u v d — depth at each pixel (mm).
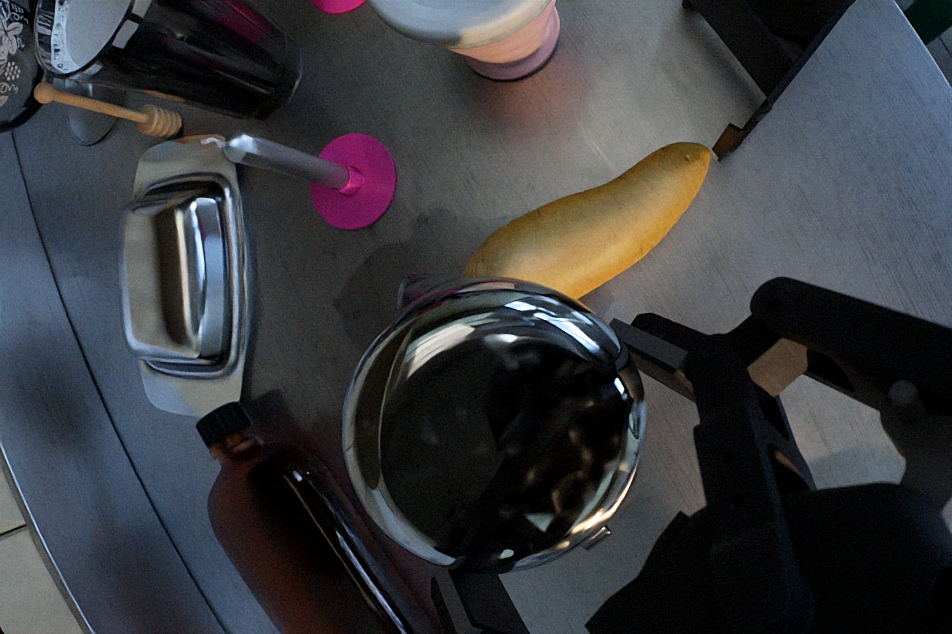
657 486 278
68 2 209
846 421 251
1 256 345
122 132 357
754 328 119
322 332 322
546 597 298
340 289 317
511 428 130
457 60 290
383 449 127
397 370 125
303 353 327
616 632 95
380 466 128
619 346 134
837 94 241
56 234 384
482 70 283
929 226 233
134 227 307
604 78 271
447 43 196
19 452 294
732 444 94
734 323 263
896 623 60
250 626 358
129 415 372
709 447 98
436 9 192
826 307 100
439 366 125
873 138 238
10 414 301
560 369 128
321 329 322
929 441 76
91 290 375
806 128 246
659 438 276
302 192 319
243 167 330
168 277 303
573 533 137
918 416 78
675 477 275
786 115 249
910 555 64
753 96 252
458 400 127
